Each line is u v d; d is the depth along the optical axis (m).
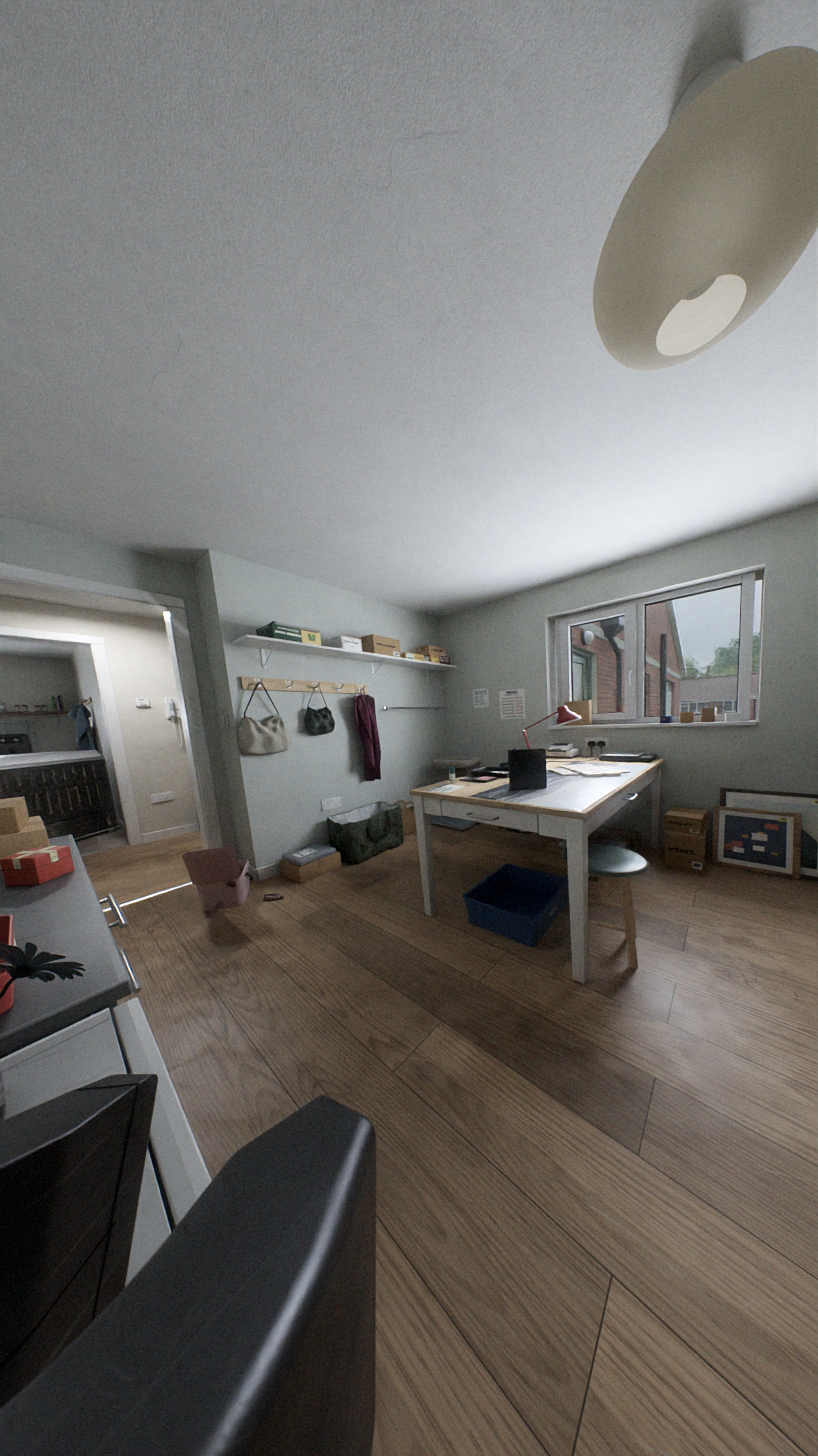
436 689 3.067
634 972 1.135
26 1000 0.327
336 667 2.296
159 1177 0.207
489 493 1.401
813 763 1.700
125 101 0.499
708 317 0.659
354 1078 0.835
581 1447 0.403
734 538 1.765
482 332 0.817
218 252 0.660
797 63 0.400
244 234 0.638
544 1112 0.745
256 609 1.906
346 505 1.436
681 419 1.086
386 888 1.792
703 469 1.317
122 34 0.451
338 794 2.335
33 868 0.579
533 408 1.024
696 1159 0.656
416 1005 1.042
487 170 0.576
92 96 0.494
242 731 1.818
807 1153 0.657
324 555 1.847
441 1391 0.440
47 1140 0.071
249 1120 0.755
